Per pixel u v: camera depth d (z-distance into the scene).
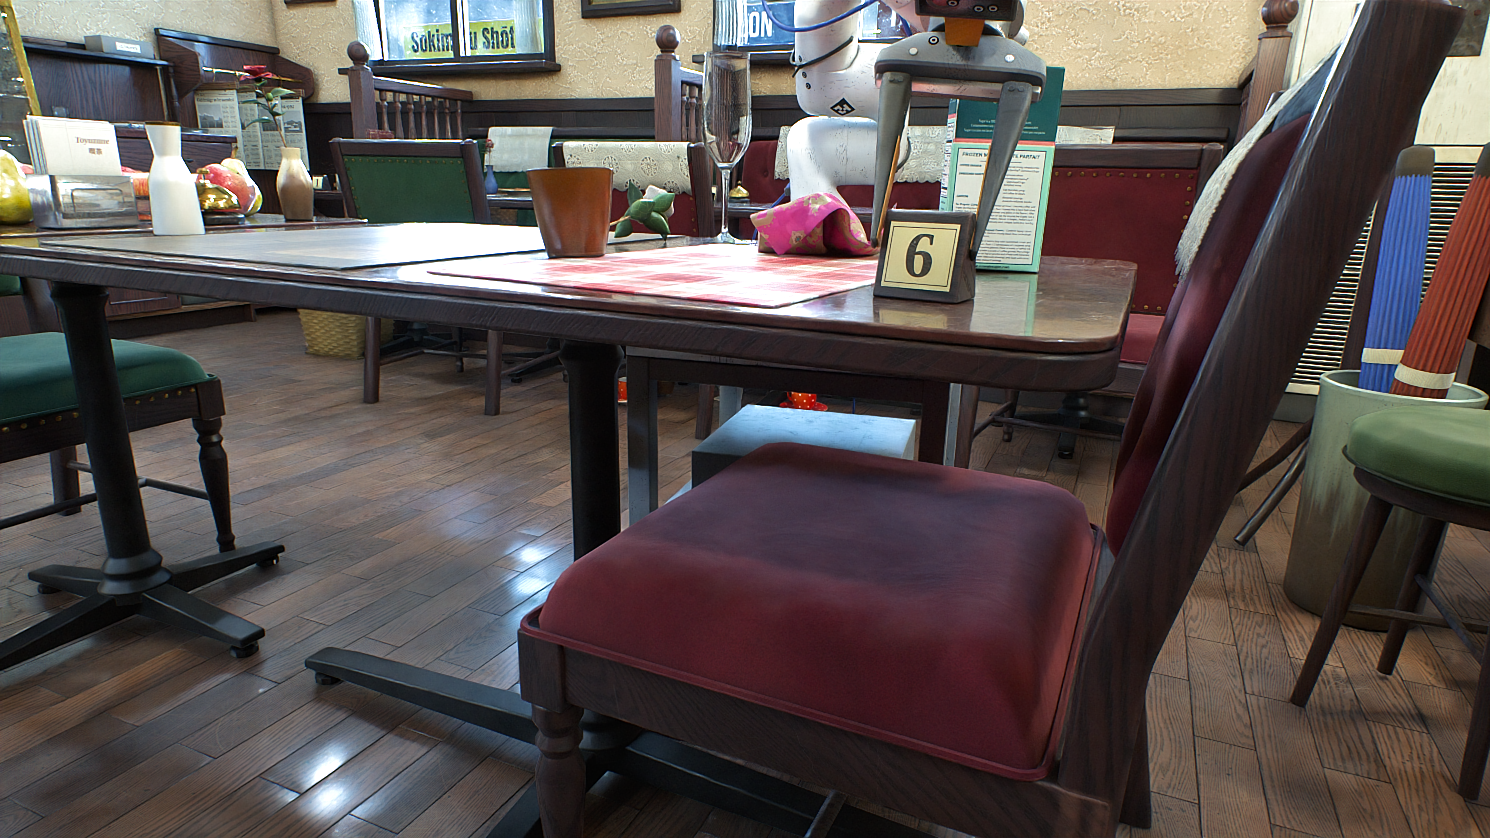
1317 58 2.548
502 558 1.669
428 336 3.564
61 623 1.283
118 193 1.064
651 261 0.787
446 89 3.981
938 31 0.613
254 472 2.107
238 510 1.870
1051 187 1.826
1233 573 1.685
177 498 1.929
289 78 4.546
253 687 1.233
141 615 1.375
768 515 0.826
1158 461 0.524
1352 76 0.405
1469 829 1.016
